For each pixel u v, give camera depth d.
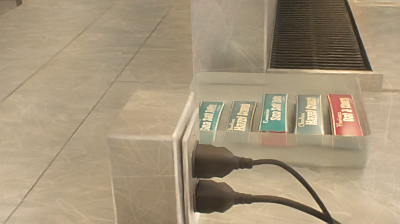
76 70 1.010
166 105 0.516
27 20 1.327
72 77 0.978
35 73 1.001
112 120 0.816
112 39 1.173
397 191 0.629
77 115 0.835
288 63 0.950
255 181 0.655
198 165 0.509
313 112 0.741
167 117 0.493
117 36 1.192
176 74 0.978
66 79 0.970
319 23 1.168
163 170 0.474
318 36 1.089
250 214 0.596
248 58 0.905
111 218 0.596
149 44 1.136
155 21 1.290
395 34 1.167
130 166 0.477
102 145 0.747
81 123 0.811
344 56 0.976
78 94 0.908
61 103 0.877
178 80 0.952
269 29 0.993
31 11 1.403
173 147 0.463
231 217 0.592
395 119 0.795
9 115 0.841
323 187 0.640
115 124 0.483
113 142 0.469
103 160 0.710
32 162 0.710
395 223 0.575
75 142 0.756
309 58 0.971
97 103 0.876
